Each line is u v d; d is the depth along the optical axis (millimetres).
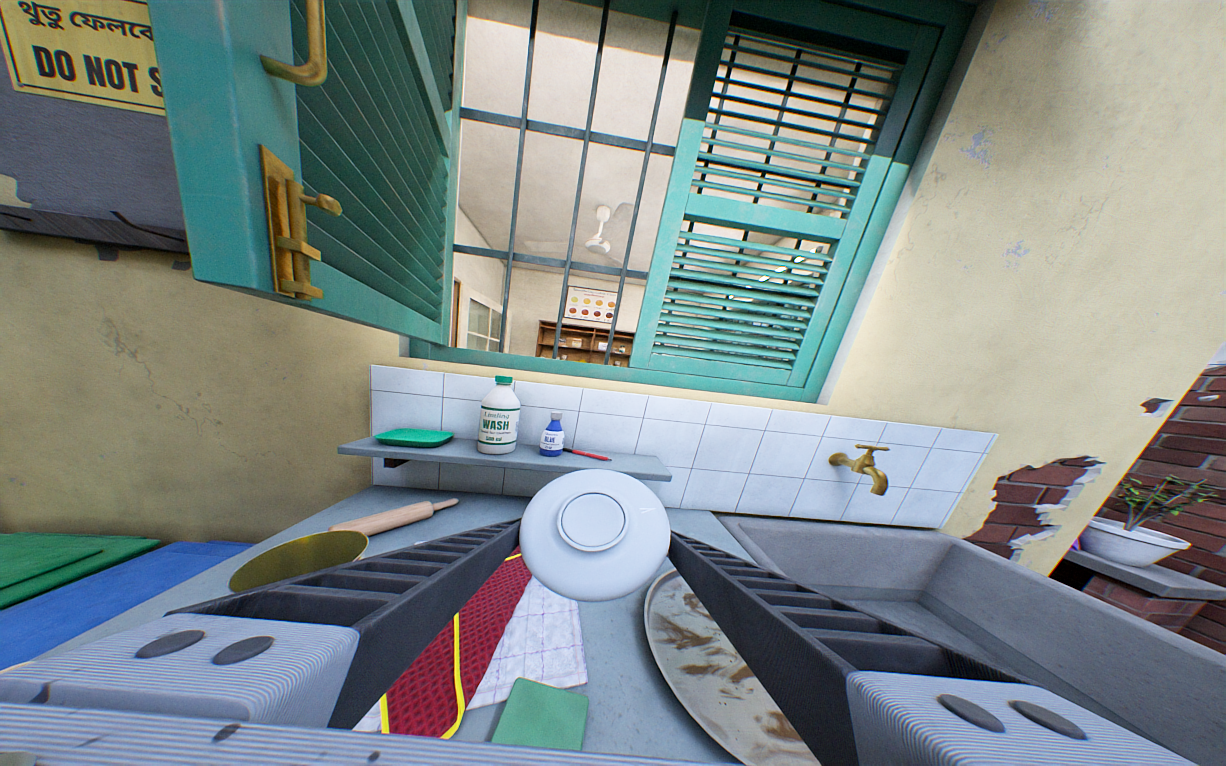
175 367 524
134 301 491
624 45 577
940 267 546
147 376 526
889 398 615
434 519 491
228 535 623
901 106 499
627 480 127
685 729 232
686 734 229
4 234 456
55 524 595
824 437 615
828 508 667
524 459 482
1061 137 496
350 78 219
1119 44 464
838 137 510
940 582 656
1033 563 770
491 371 555
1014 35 454
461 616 303
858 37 471
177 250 457
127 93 416
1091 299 578
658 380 608
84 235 445
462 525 483
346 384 548
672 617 341
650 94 1109
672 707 247
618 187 1670
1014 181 511
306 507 614
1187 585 972
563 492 121
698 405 580
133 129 428
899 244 530
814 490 651
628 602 358
